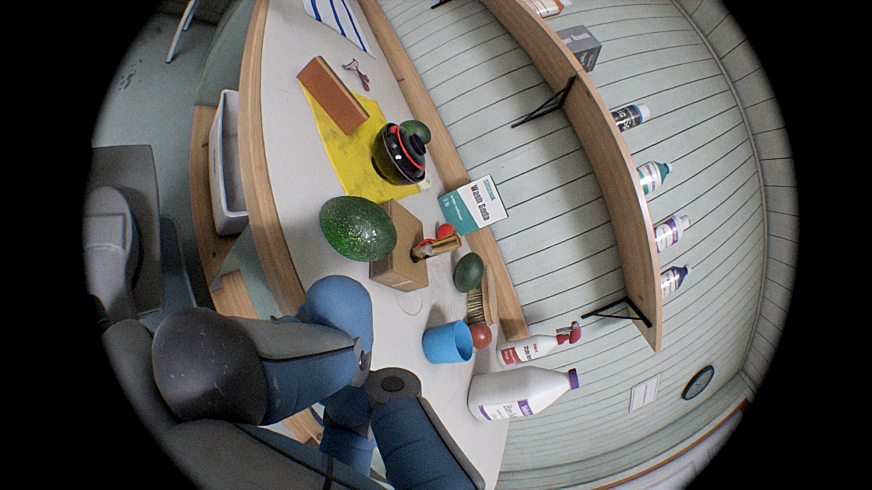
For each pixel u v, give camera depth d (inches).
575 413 27.86
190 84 19.60
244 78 7.40
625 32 17.75
